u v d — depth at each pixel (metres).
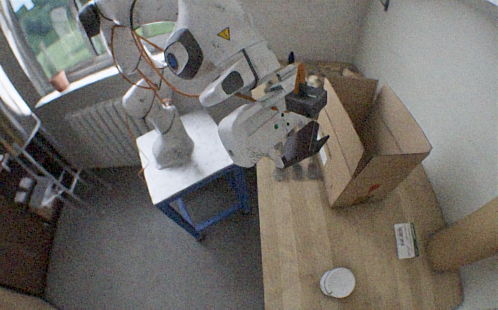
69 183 1.580
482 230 0.199
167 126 0.700
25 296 0.612
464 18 0.220
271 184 0.531
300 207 0.487
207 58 0.259
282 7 0.726
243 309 1.007
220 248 1.251
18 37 0.468
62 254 1.140
